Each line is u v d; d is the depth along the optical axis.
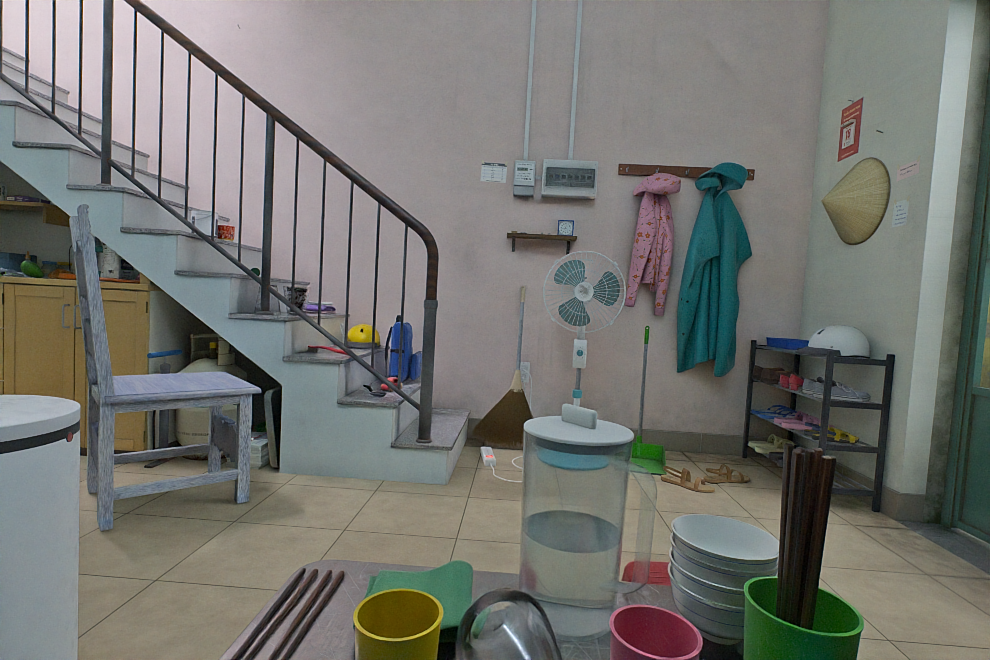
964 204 2.151
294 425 2.380
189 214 2.825
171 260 2.366
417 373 2.926
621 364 3.159
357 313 3.219
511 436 2.990
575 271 2.730
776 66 3.025
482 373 3.202
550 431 0.577
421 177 3.156
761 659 0.441
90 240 1.647
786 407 2.963
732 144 3.060
